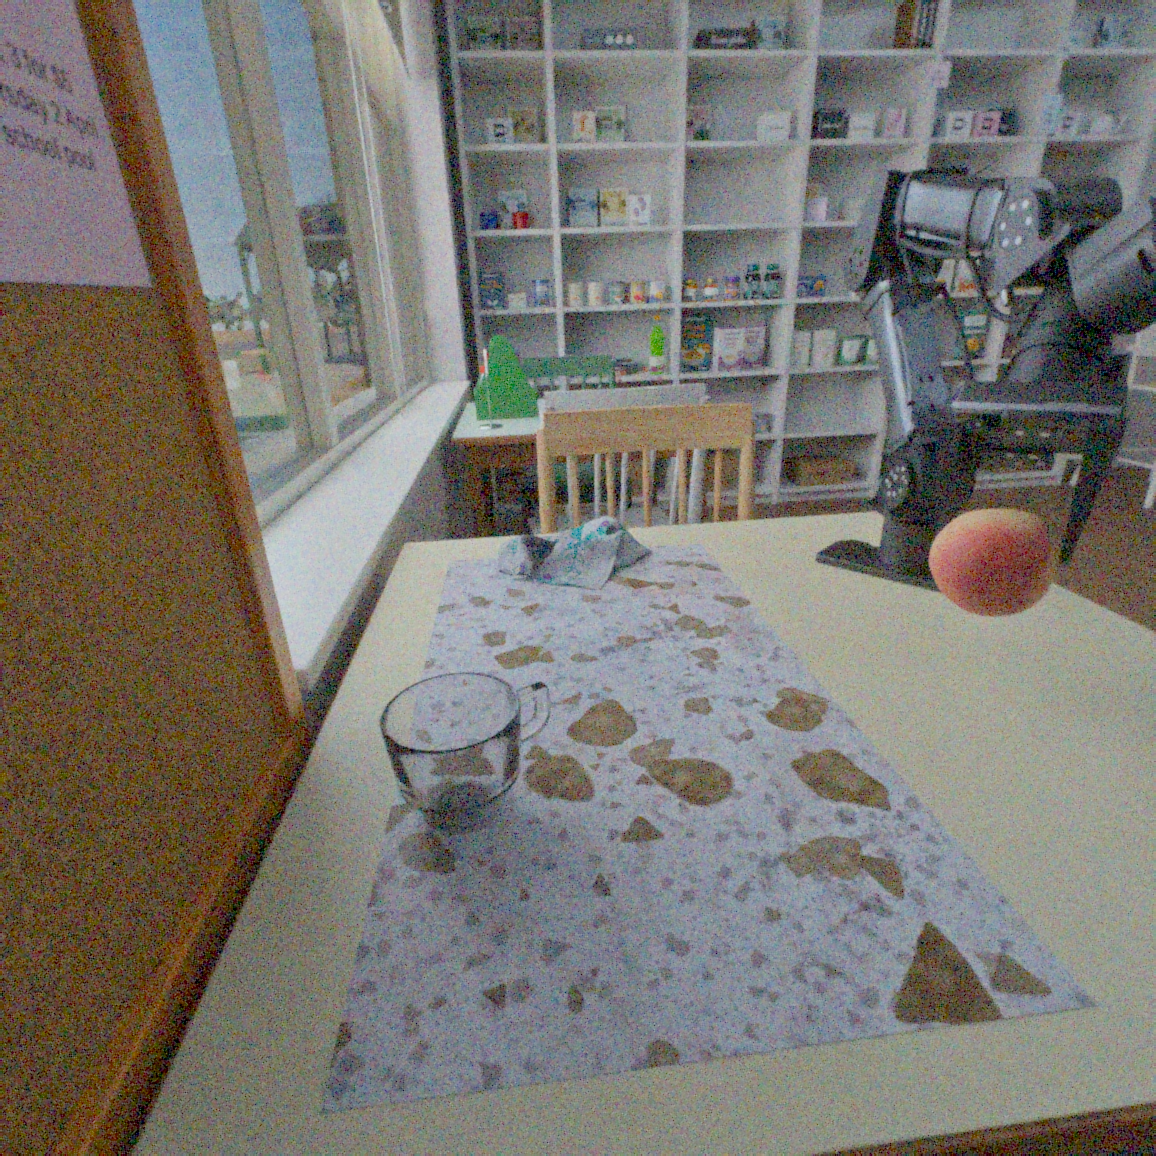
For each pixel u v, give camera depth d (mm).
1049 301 479
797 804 398
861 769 426
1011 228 492
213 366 390
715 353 3317
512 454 1752
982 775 417
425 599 712
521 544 758
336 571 728
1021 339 486
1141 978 290
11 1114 222
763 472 3693
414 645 612
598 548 769
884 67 2981
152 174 338
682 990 292
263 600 439
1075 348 454
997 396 466
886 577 716
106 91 321
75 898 260
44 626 254
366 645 616
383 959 311
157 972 304
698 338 3364
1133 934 310
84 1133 244
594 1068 263
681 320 3326
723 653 576
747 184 3243
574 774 431
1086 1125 242
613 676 546
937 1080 255
